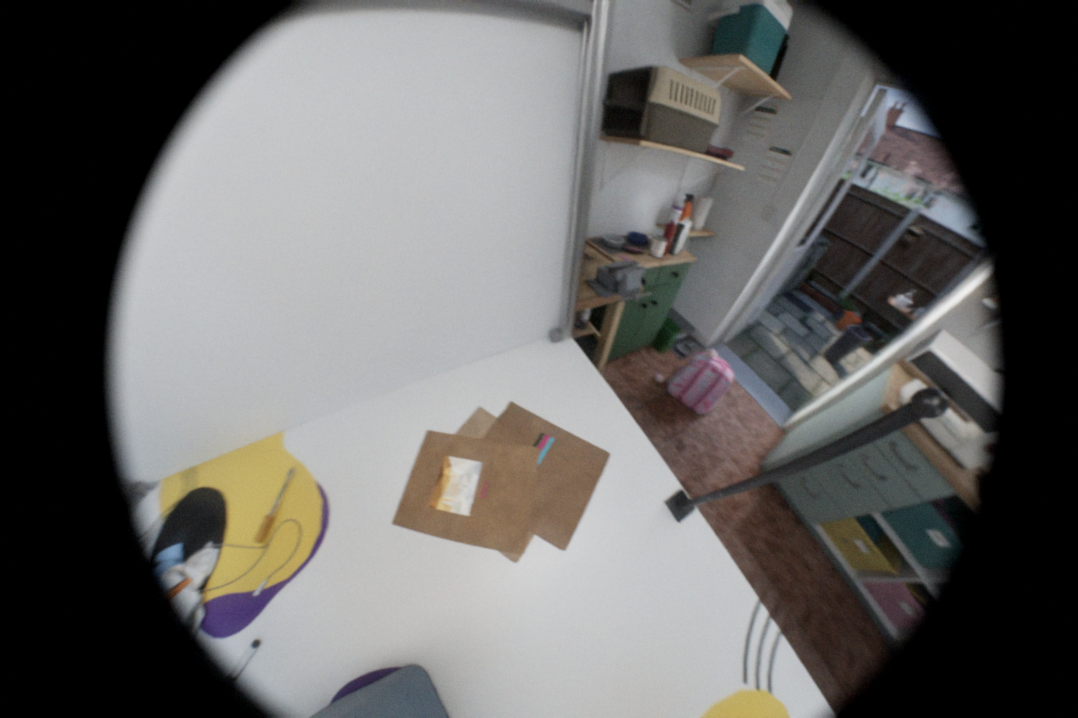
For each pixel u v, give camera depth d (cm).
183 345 26.7
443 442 58.0
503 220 47.6
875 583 65.0
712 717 22.9
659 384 172.0
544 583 40.0
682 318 208.4
